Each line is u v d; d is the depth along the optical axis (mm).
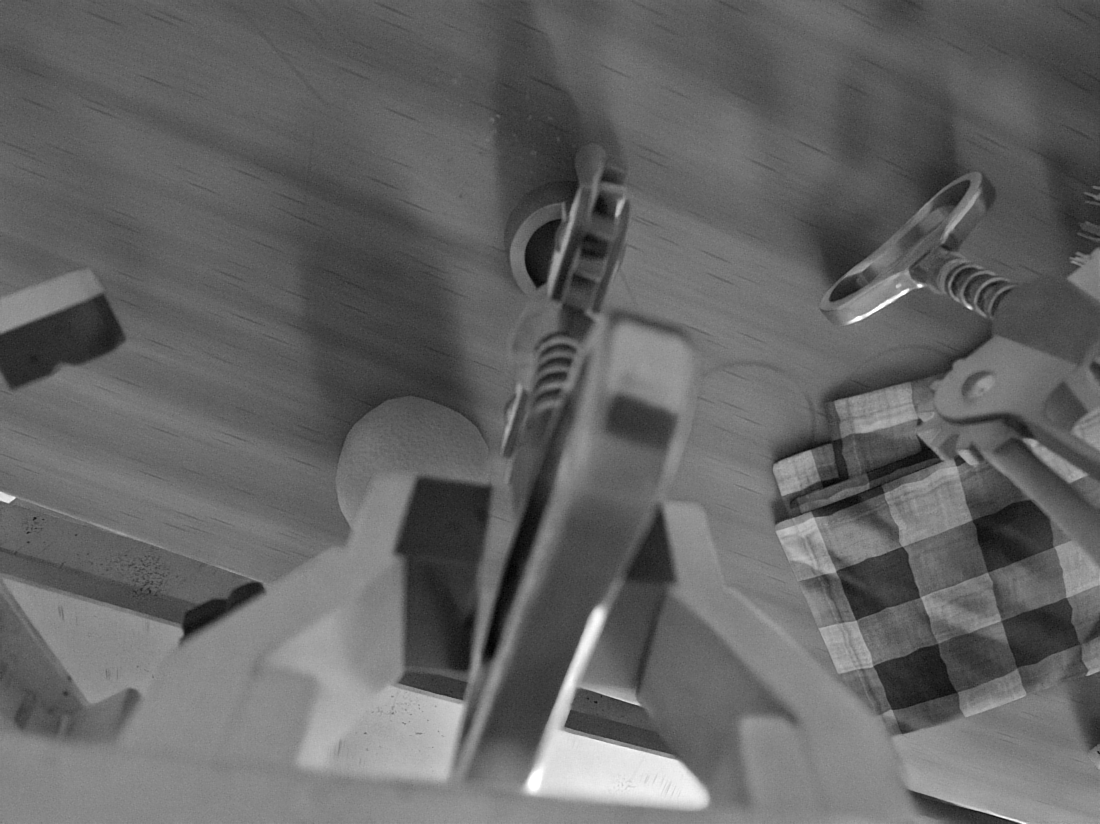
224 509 288
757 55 215
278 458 277
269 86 223
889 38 211
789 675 67
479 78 220
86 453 280
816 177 228
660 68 217
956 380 161
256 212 239
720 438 267
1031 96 216
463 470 255
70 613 355
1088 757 329
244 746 55
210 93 224
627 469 58
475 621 85
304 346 258
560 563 64
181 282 250
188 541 295
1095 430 256
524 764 73
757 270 241
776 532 280
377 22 215
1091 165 223
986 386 151
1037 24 208
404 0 212
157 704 57
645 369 58
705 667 74
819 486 272
